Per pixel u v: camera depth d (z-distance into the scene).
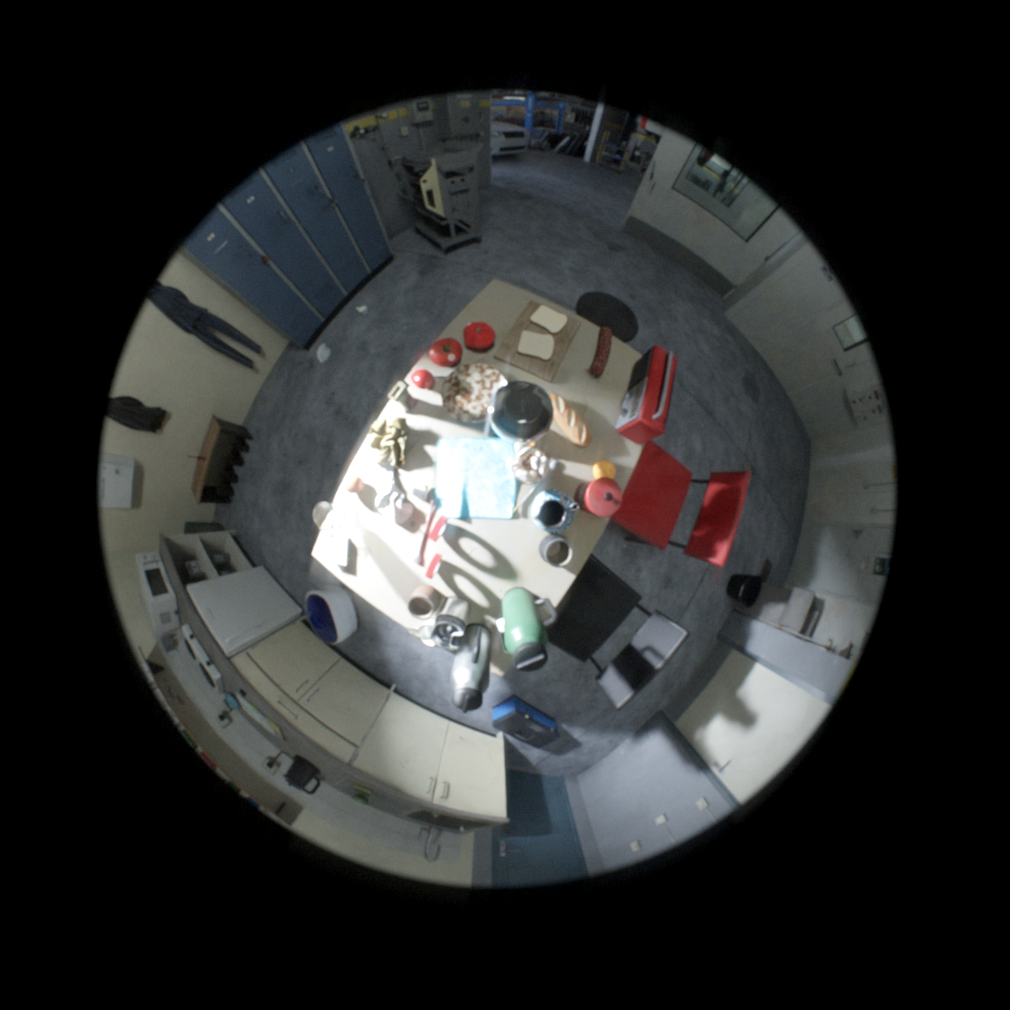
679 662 1.391
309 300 1.112
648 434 0.609
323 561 0.687
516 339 0.707
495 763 0.983
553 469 0.699
